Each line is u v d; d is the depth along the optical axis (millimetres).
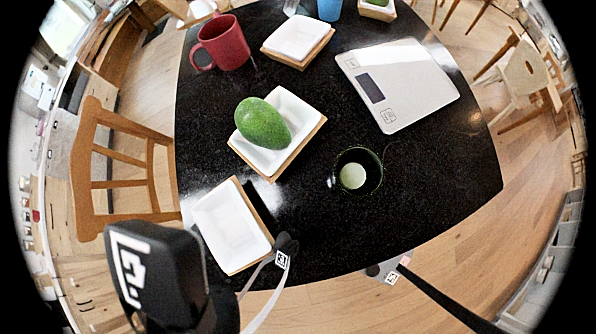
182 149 320
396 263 751
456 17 1260
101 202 966
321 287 905
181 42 1434
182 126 331
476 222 855
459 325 656
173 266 52
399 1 367
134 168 1181
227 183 248
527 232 686
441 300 347
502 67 600
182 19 858
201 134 322
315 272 257
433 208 257
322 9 316
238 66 341
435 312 752
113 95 1245
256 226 232
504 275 664
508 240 745
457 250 840
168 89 1298
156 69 1395
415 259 877
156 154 1176
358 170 261
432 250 872
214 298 104
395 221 261
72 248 475
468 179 257
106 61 1127
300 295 904
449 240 866
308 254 264
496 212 833
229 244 255
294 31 323
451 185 260
